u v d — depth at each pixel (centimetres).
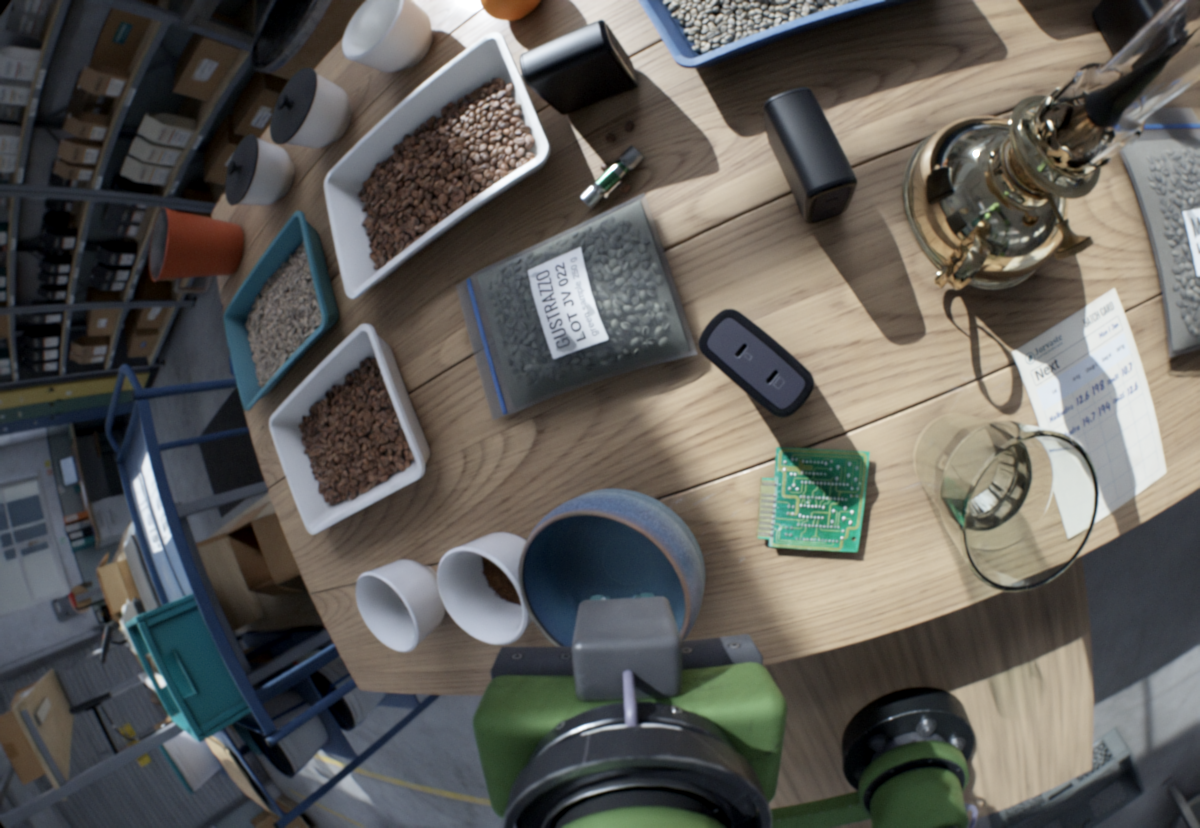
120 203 128.3
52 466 272.9
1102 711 84.1
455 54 34.2
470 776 191.4
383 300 40.5
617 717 10.6
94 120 82.4
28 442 248.1
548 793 9.0
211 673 68.2
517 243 34.6
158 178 131.7
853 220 26.0
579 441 35.1
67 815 129.8
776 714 11.4
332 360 39.7
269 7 85.0
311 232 41.0
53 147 90.8
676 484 32.9
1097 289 20.0
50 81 64.6
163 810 230.1
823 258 27.2
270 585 158.0
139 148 111.3
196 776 106.9
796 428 29.4
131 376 68.6
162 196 140.8
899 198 24.6
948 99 21.8
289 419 46.5
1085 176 11.7
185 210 169.5
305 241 39.4
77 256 124.7
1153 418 19.0
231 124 149.2
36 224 113.1
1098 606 85.9
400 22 29.2
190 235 41.3
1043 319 22.1
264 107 142.8
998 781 39.1
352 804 270.6
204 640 70.3
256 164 37.4
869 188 25.3
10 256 87.5
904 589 27.9
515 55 32.2
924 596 27.4
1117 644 82.6
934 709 38.6
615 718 10.5
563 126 31.8
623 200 31.2
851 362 27.6
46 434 268.5
